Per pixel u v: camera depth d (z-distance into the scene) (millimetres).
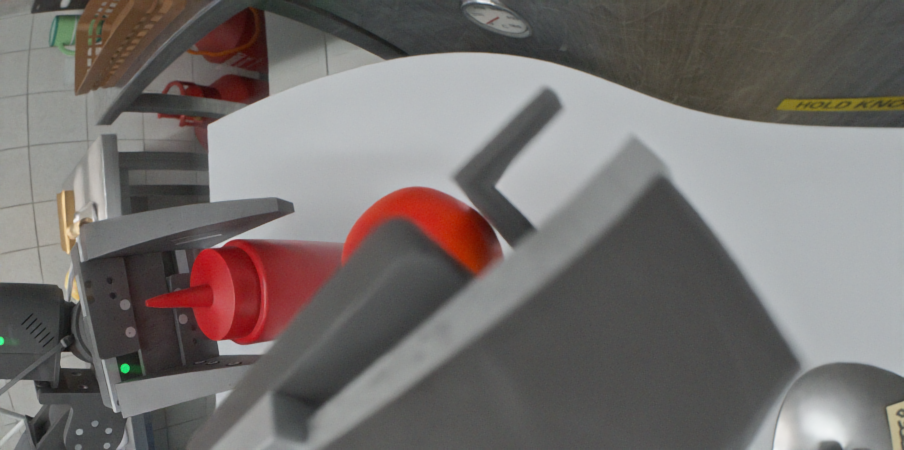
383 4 135
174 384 183
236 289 157
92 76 405
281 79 622
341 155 254
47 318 233
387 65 172
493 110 130
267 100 292
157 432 1631
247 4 213
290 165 307
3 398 1235
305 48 518
